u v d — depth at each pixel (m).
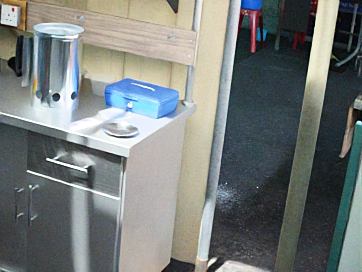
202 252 3.312
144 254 2.999
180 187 3.360
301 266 3.593
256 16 7.468
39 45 2.707
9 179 2.905
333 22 1.677
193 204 3.363
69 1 3.265
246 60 7.177
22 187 2.889
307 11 7.466
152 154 2.829
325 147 5.174
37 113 2.764
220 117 3.080
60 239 2.833
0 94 2.925
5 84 3.049
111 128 2.679
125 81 2.969
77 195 2.735
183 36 2.927
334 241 1.883
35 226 2.867
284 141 5.201
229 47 2.972
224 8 3.025
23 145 2.825
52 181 2.765
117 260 2.777
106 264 2.776
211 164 3.163
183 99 3.056
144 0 3.151
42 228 2.855
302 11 7.487
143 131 2.700
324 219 4.105
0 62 3.144
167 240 3.216
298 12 7.508
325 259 3.679
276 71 6.917
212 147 3.141
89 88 3.107
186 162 3.305
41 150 2.743
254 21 7.468
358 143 1.781
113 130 2.664
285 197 4.326
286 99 6.131
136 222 2.840
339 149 5.166
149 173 2.846
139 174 2.757
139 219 2.861
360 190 1.821
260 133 5.303
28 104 2.847
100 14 3.050
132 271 2.921
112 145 2.570
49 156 2.736
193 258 3.451
